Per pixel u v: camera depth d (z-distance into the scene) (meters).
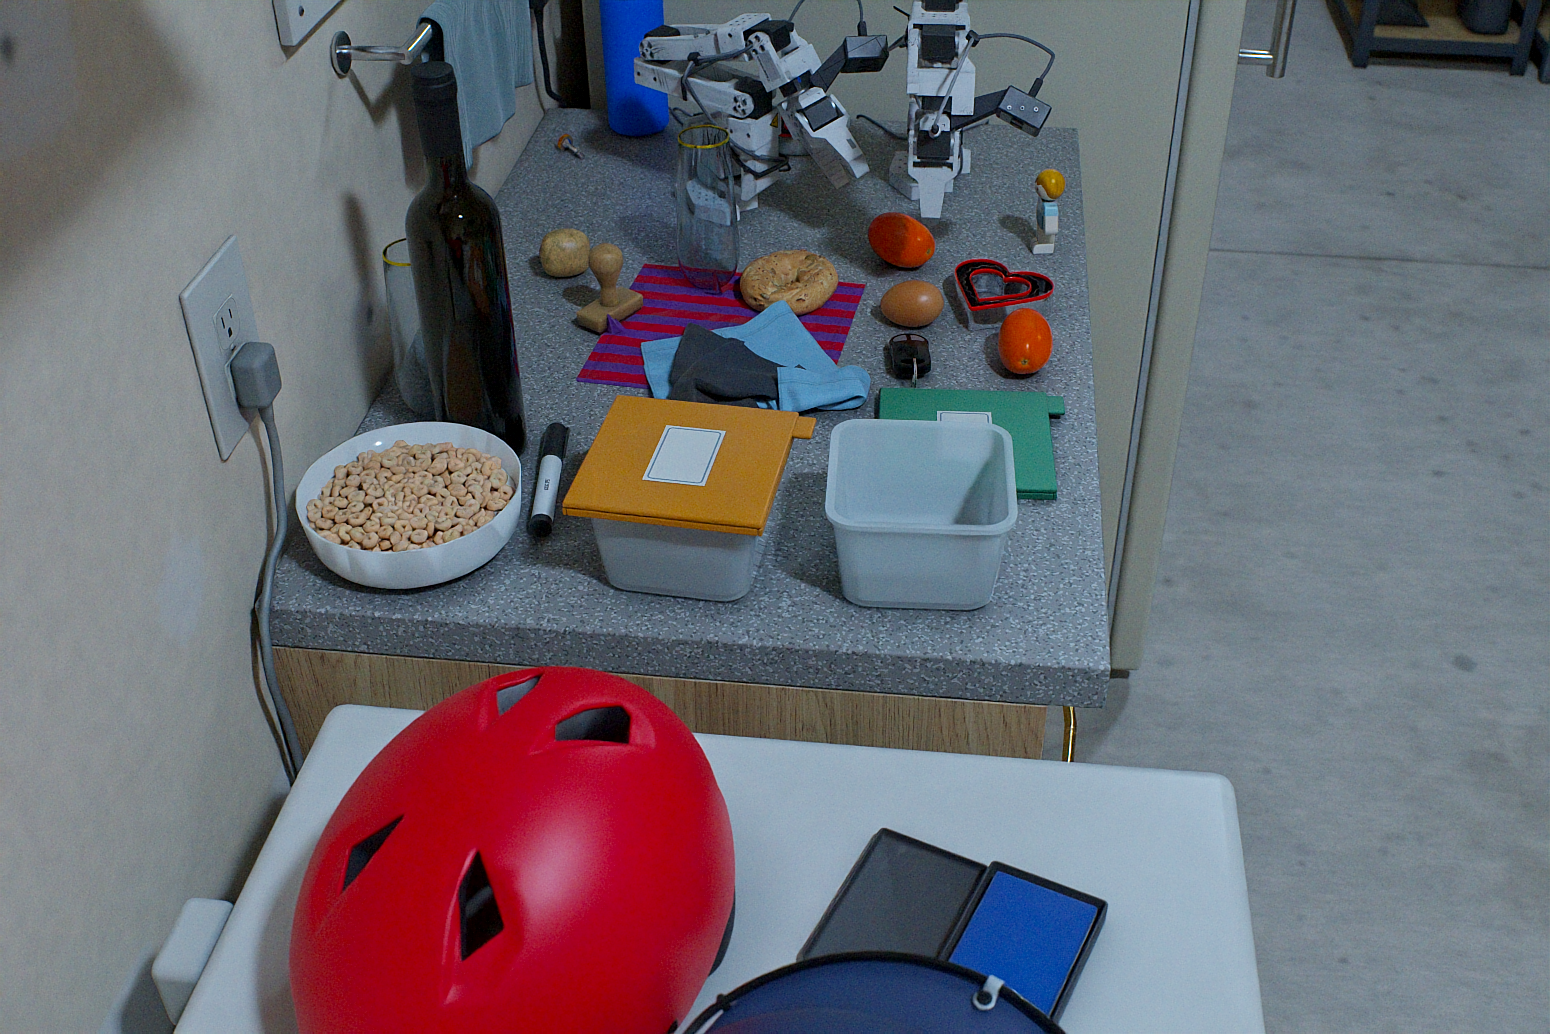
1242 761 2.298
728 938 0.906
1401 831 2.187
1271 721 2.362
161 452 1.047
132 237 0.991
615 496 1.133
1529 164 3.879
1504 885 2.108
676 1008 0.851
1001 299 1.486
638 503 1.126
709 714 1.192
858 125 1.858
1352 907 2.085
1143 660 2.473
